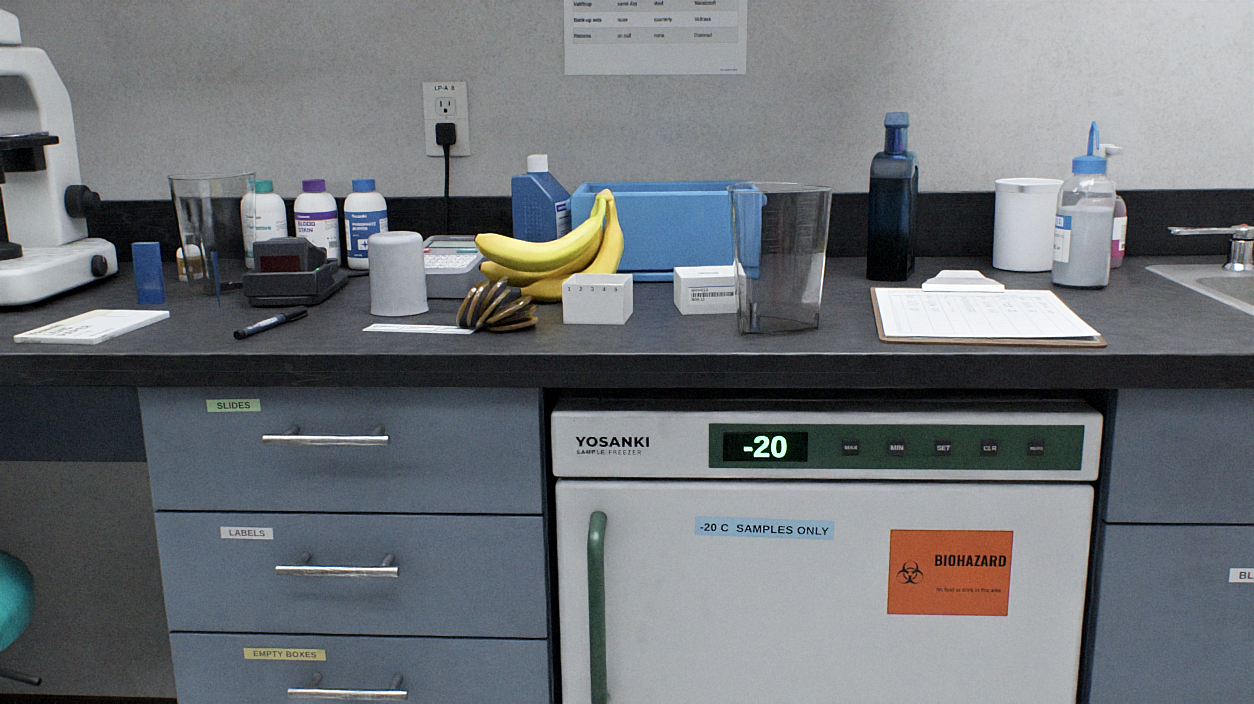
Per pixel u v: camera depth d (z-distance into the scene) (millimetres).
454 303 1440
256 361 1193
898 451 1184
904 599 1226
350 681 1305
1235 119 1687
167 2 1758
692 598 1245
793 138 1740
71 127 1661
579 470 1218
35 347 1235
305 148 1798
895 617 1233
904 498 1200
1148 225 1706
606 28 1719
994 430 1174
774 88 1724
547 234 1628
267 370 1194
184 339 1261
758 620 1245
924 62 1699
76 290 1584
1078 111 1700
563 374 1172
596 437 1208
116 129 1812
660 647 1262
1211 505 1181
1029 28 1677
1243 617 1208
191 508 1266
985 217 1721
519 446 1221
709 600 1244
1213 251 1709
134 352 1205
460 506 1242
